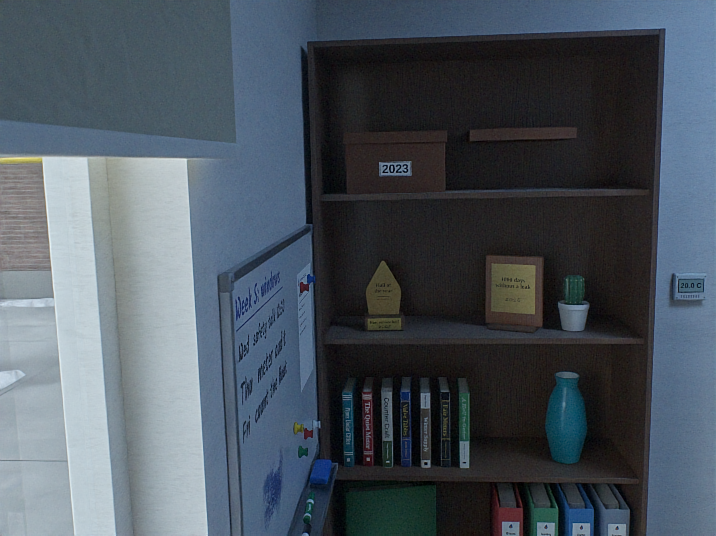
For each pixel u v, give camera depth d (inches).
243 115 49.04
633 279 80.03
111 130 22.63
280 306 58.81
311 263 76.17
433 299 89.79
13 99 17.11
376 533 86.16
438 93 86.08
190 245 37.34
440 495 93.49
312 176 75.51
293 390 64.55
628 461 82.68
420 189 77.87
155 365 38.46
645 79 75.11
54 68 19.08
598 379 89.59
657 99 71.63
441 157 77.27
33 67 18.03
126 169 37.02
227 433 43.53
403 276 89.67
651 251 73.87
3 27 16.72
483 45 74.93
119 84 23.29
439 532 94.25
